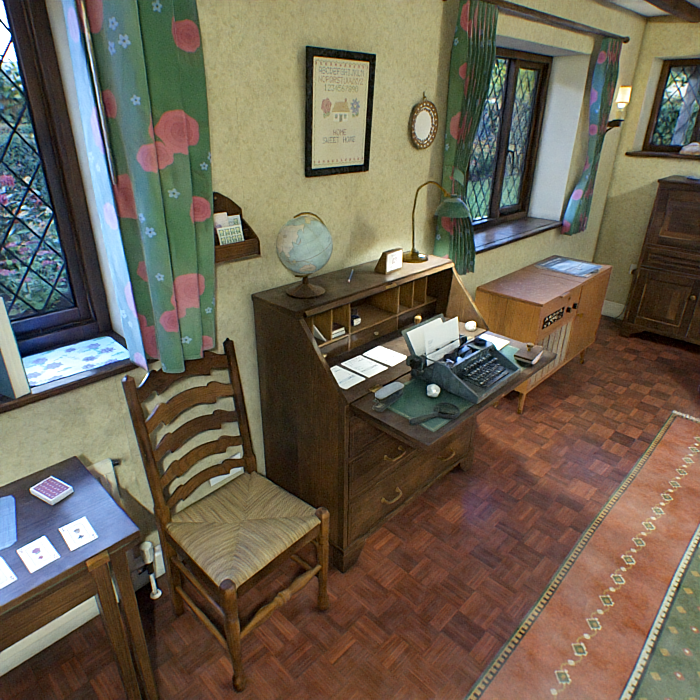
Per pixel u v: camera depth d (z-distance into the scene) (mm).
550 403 3137
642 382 3396
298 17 1654
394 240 2372
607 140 3861
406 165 2268
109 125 1238
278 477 2117
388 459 1920
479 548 2088
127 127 1189
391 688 1578
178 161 1306
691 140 3915
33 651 1654
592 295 3233
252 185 1725
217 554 1477
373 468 1896
